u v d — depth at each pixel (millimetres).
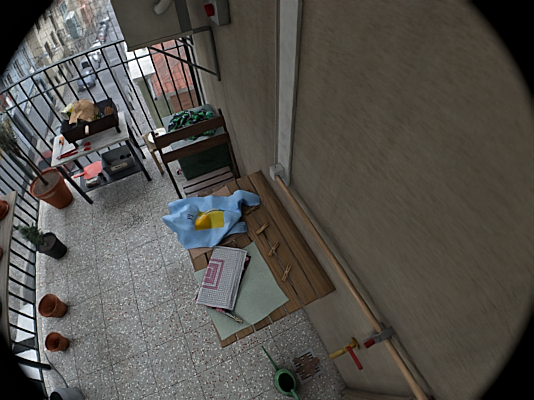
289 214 1139
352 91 474
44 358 1431
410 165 414
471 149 303
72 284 1735
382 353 772
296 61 598
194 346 1501
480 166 299
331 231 801
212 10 860
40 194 1906
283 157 909
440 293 448
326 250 768
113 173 2132
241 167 1746
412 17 300
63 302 1630
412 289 525
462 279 388
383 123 434
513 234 283
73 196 2210
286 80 672
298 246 1055
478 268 352
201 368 1430
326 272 982
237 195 1154
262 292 953
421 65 322
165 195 2173
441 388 525
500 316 331
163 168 2356
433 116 338
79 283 1739
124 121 1958
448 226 383
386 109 415
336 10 419
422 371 585
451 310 433
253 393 1349
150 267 1803
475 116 281
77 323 1576
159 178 2287
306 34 529
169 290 1705
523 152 240
